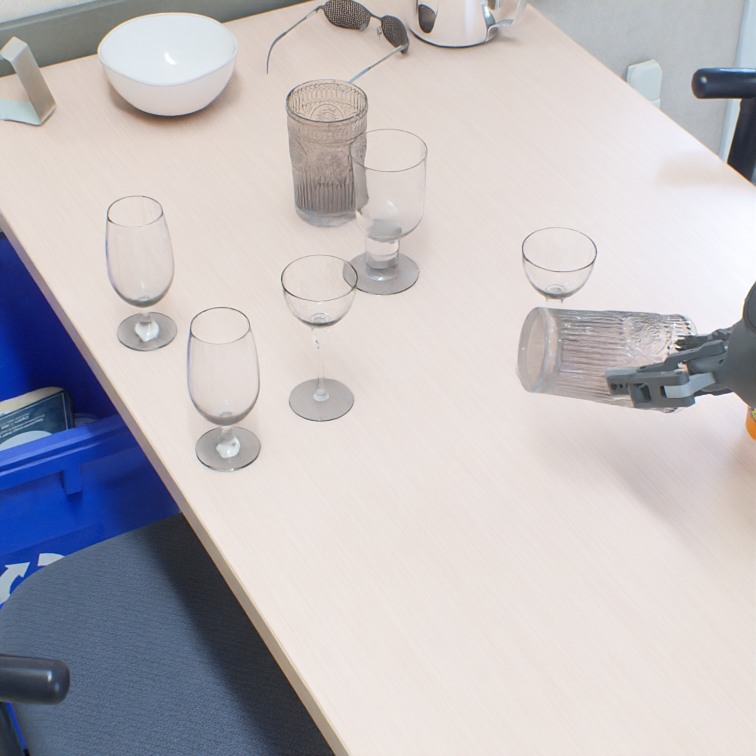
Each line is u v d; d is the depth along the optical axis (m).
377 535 1.395
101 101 1.898
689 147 1.836
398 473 1.451
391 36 1.993
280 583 1.354
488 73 1.951
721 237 1.712
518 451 1.473
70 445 1.779
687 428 1.497
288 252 1.689
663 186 1.780
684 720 1.256
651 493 1.435
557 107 1.896
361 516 1.411
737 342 1.239
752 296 1.172
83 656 1.647
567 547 1.387
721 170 1.803
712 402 1.523
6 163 1.803
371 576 1.361
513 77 1.944
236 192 1.767
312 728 1.569
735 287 1.650
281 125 1.865
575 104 1.901
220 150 1.826
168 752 1.557
